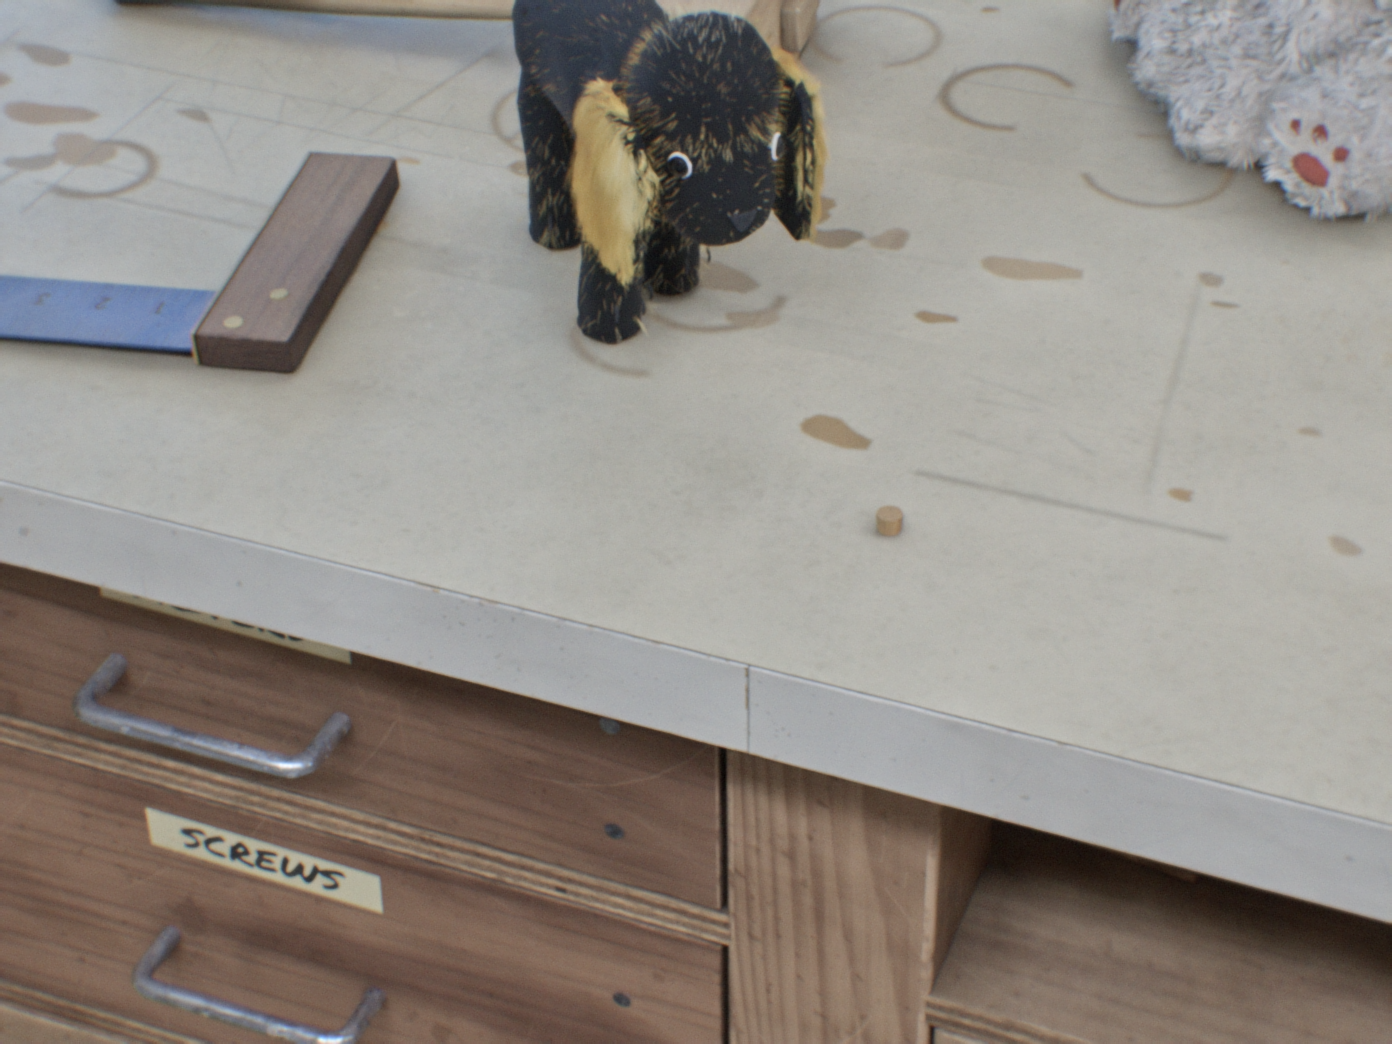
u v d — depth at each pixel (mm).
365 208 1065
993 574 894
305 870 1168
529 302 1039
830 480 939
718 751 1020
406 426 971
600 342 1015
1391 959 1071
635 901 1093
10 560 970
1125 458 947
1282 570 893
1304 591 884
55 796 1207
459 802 1099
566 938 1126
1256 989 1058
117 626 1116
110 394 991
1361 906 815
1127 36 1189
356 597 909
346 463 952
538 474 945
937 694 844
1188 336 1011
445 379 996
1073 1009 1050
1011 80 1182
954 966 1070
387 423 973
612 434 965
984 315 1026
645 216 891
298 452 958
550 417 974
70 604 1119
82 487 943
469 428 969
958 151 1131
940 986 1061
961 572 895
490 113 1166
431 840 1121
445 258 1067
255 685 1104
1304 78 1091
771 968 1083
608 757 1046
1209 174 1111
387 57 1210
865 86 1181
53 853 1235
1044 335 1014
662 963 1111
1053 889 1104
